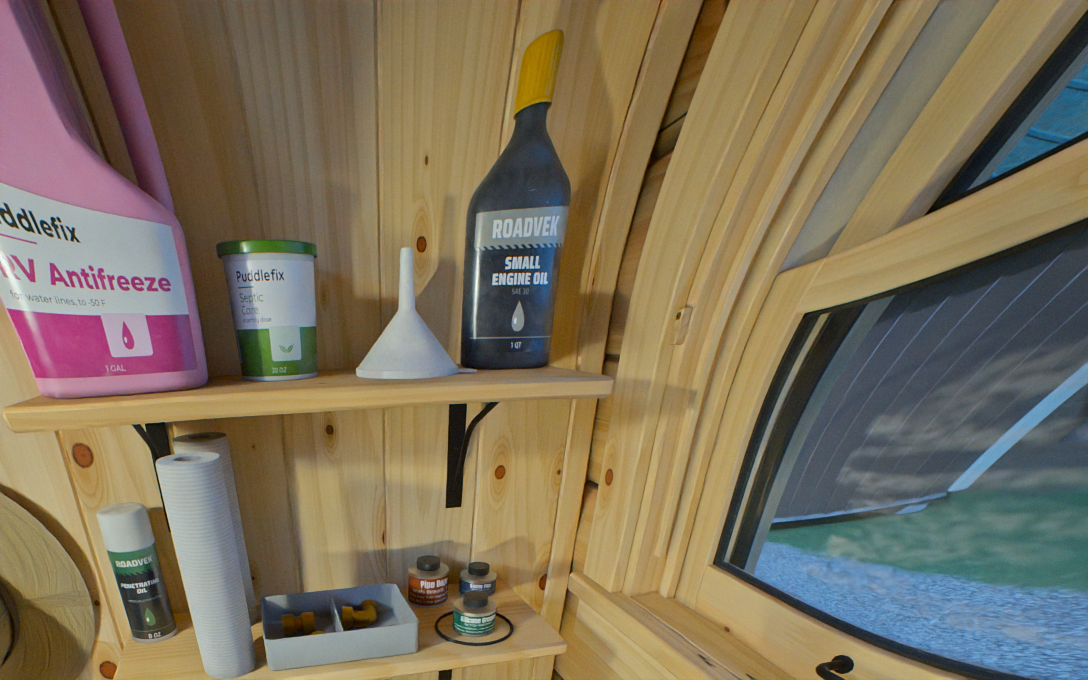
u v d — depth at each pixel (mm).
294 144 596
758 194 576
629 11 627
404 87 599
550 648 733
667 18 637
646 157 671
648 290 644
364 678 698
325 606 795
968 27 565
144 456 717
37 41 450
